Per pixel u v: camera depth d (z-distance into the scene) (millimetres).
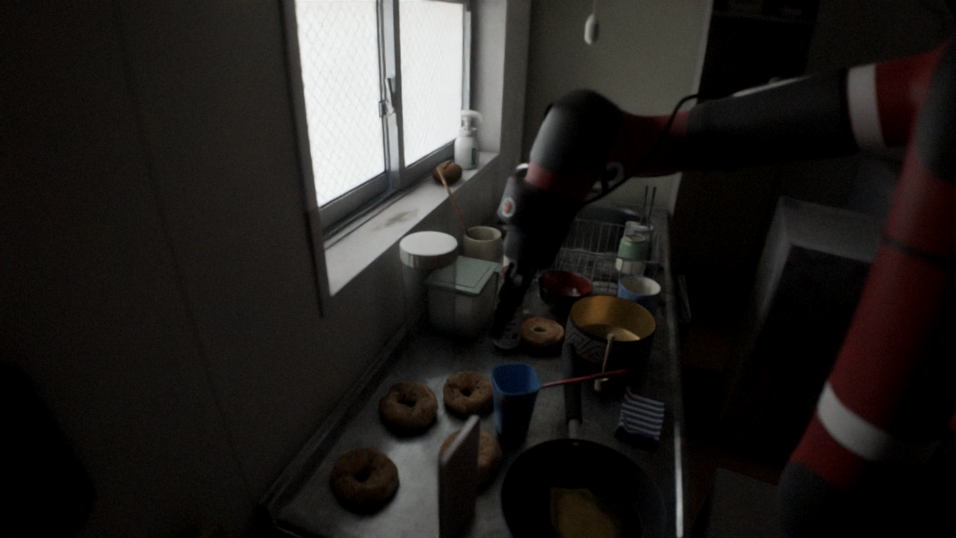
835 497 370
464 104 1279
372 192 940
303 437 628
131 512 375
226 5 388
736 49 2571
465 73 1243
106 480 349
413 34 942
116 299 342
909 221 300
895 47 2029
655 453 667
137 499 380
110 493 353
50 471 276
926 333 294
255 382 517
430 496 603
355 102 839
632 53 1392
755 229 2658
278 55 463
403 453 665
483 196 1275
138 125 334
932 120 276
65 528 287
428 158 1109
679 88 1391
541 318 926
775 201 2572
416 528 562
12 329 268
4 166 249
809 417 1541
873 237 1382
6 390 246
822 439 382
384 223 859
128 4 304
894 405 319
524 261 621
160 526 408
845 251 1287
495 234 1038
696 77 1362
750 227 2664
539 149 576
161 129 354
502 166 1419
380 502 588
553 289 1028
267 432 551
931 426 308
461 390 766
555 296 934
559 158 557
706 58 2648
